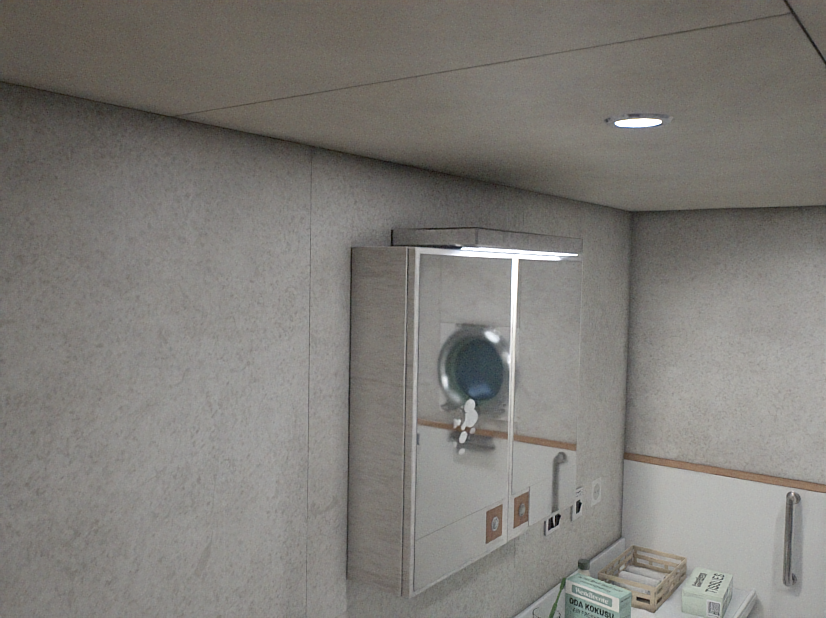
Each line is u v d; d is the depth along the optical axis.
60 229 0.956
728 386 2.415
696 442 2.479
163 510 1.101
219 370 1.171
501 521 1.618
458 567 1.486
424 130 1.148
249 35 0.694
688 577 2.491
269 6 0.616
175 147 1.087
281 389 1.280
